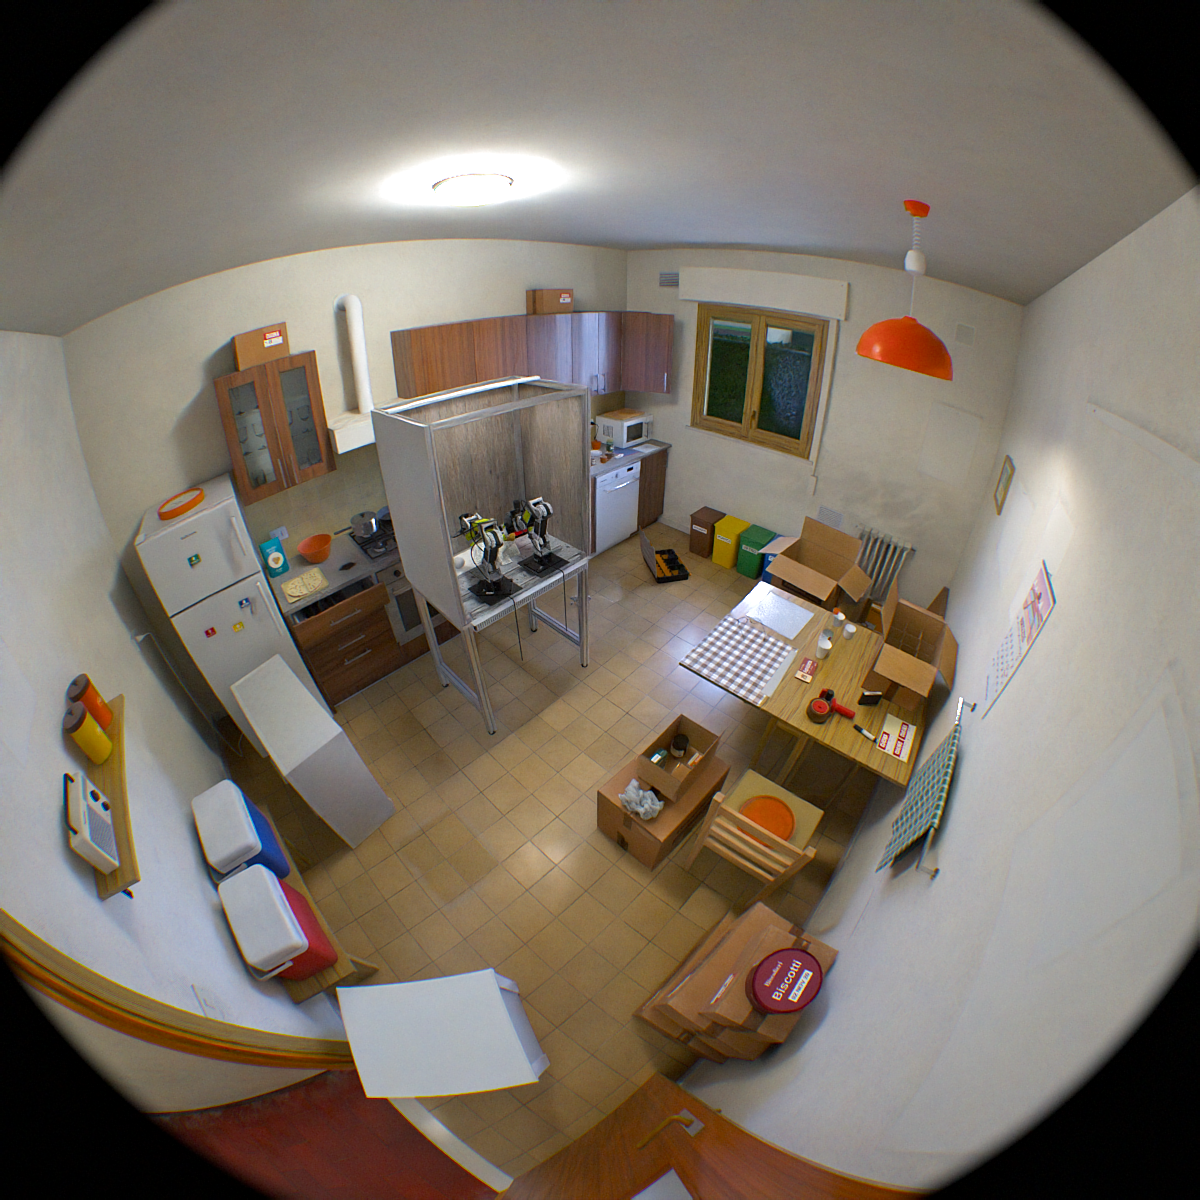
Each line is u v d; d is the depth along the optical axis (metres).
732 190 1.335
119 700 0.834
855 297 2.548
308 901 1.201
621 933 1.571
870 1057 0.322
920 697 1.642
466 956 1.429
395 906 1.592
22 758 0.290
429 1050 0.739
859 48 0.257
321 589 2.264
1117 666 0.371
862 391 2.848
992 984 0.233
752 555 3.829
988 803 0.673
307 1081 0.607
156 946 0.403
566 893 1.747
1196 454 0.183
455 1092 0.610
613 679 2.963
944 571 2.871
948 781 0.924
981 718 1.012
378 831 1.935
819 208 1.337
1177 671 0.192
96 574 1.186
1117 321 0.432
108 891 0.347
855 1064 0.335
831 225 1.573
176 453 1.726
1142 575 0.350
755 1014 0.659
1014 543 1.345
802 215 1.521
